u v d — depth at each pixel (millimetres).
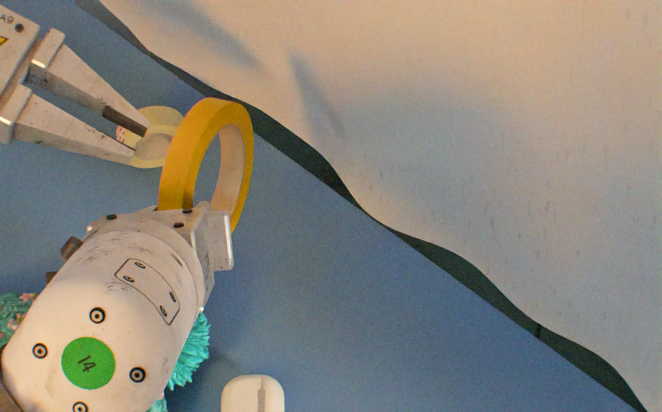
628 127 789
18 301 1040
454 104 920
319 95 1061
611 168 832
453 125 941
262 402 1011
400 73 922
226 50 1120
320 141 1124
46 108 943
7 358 679
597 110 793
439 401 1025
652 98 755
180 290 724
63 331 659
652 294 902
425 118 952
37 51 951
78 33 1225
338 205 1116
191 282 753
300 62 1049
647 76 742
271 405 1009
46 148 1165
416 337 1053
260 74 1117
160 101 1181
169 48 1180
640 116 774
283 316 1070
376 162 1035
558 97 812
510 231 985
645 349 957
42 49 952
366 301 1071
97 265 687
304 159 1579
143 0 1142
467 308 1062
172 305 698
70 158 1158
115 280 669
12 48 938
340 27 935
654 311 912
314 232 1105
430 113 944
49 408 673
